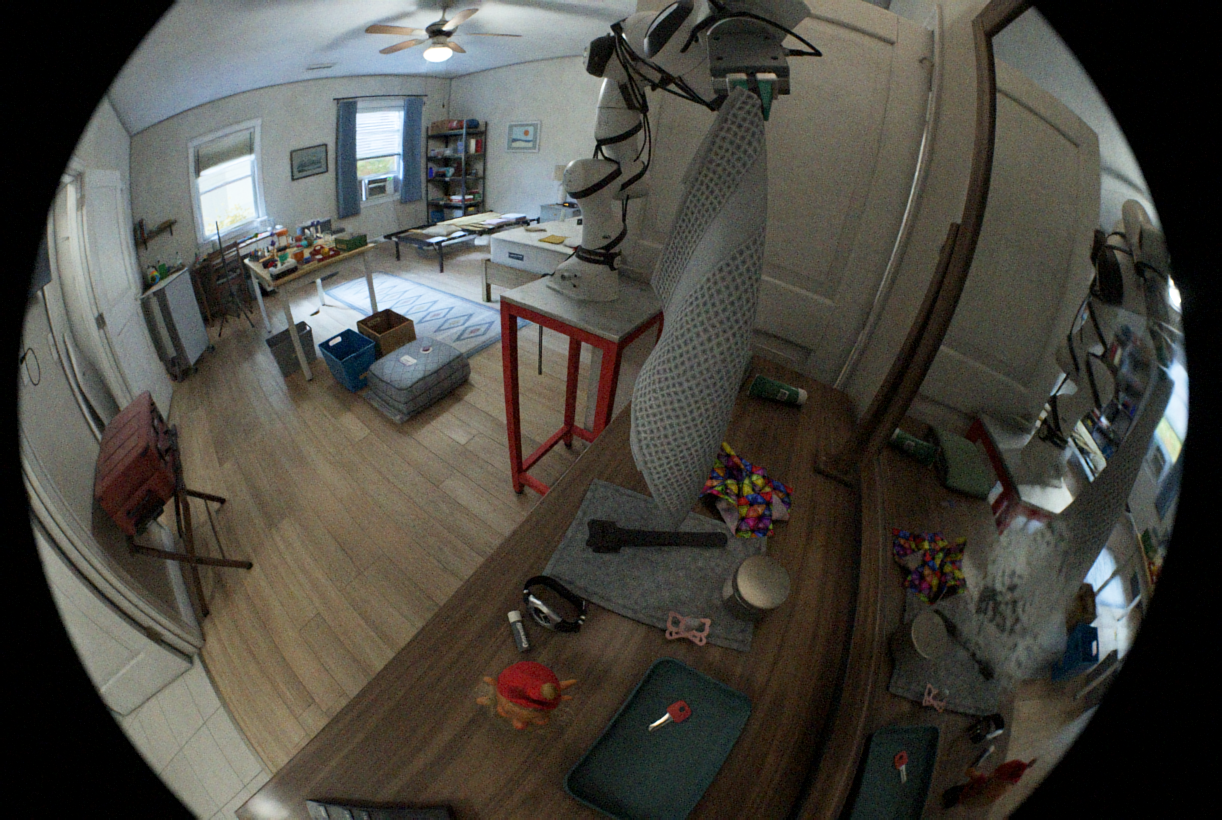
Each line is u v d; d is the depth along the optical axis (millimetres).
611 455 579
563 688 257
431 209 5139
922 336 392
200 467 1145
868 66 476
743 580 361
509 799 183
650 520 482
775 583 358
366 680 757
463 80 3875
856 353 881
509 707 190
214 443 1301
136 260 1152
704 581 411
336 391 1850
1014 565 109
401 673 271
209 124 1311
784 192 820
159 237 1420
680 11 241
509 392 1155
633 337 909
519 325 2692
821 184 755
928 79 390
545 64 3307
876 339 775
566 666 316
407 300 2921
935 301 357
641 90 639
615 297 1000
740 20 188
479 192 4922
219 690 423
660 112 843
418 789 167
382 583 1060
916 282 570
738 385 306
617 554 434
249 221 2550
